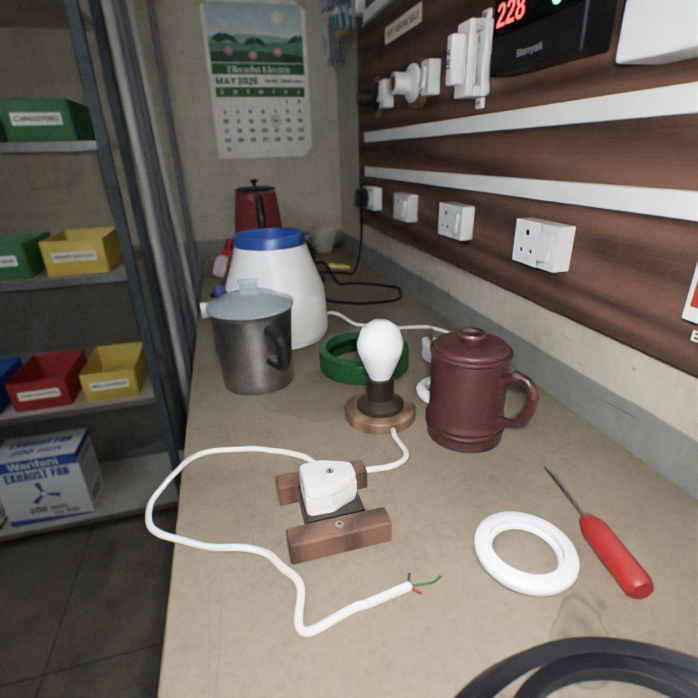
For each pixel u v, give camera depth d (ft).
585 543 1.239
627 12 1.161
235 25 4.229
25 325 4.747
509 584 1.099
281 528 1.320
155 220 4.325
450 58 1.980
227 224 4.892
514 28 1.647
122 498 4.979
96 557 4.652
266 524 1.336
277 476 1.426
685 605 1.066
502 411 1.613
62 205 4.421
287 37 4.375
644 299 1.408
